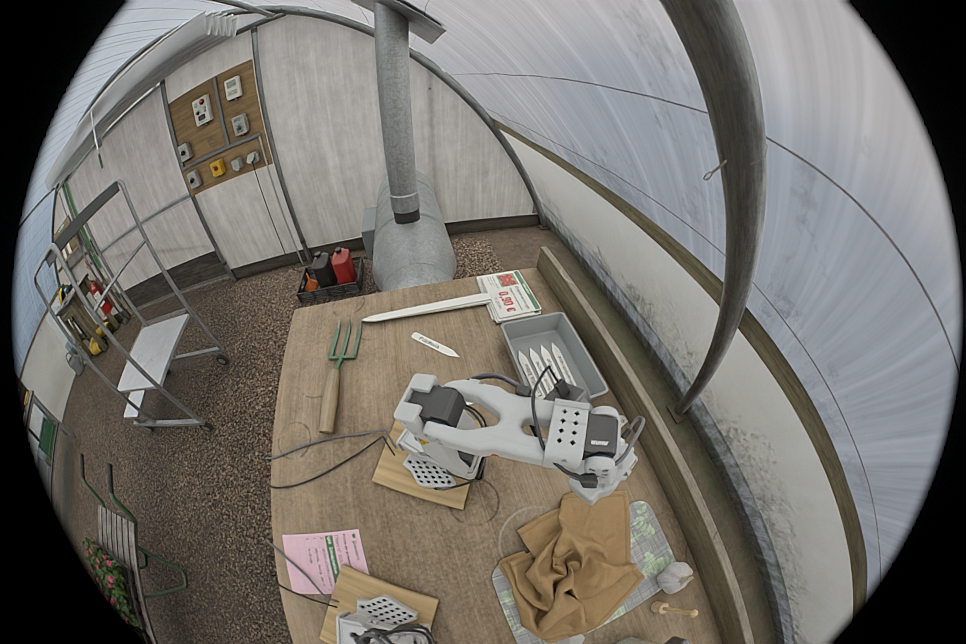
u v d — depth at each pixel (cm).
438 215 142.4
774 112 12.6
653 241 80.9
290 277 202.6
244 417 118.5
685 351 106.5
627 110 38.3
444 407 22.9
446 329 62.1
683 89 22.4
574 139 76.7
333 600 23.0
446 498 37.5
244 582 57.4
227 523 75.8
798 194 16.5
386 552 31.2
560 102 58.7
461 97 161.0
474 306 67.2
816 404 27.9
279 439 41.3
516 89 76.9
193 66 67.5
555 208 205.1
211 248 173.8
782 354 38.8
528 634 22.8
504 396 23.2
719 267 49.7
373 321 61.1
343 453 41.6
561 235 236.3
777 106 11.7
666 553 29.7
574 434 19.5
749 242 26.8
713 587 21.4
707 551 25.4
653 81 25.9
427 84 151.1
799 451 37.0
